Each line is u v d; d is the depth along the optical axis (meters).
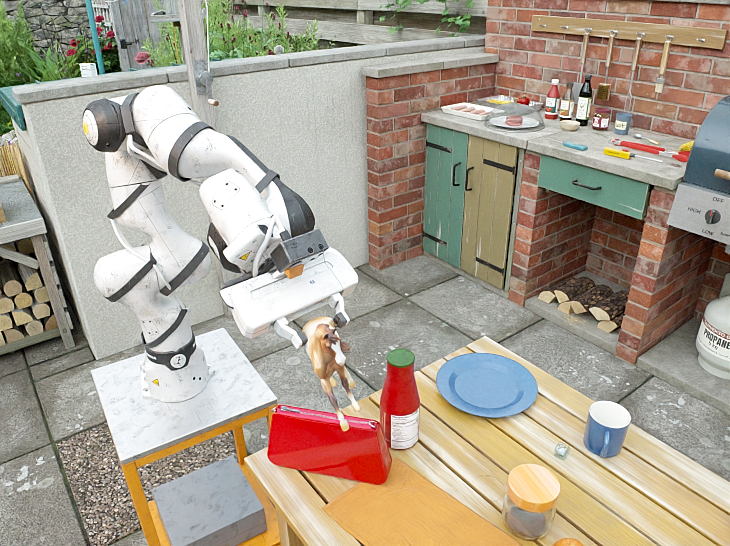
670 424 2.192
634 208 2.276
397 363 1.047
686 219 2.099
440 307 3.013
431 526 0.967
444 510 0.996
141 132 1.031
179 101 1.030
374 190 3.173
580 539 0.936
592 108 2.917
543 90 3.128
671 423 2.196
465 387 1.291
